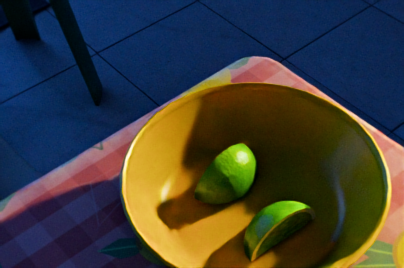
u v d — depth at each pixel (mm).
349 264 306
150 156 369
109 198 380
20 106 1515
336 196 368
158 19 1726
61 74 1587
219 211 364
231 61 1606
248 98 393
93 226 367
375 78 1553
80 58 1413
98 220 370
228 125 395
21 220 371
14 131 1461
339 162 373
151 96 1527
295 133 391
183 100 382
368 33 1668
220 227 356
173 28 1699
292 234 352
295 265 339
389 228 362
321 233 352
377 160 350
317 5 1753
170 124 380
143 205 348
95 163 399
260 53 1624
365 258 349
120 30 1698
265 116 394
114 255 354
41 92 1545
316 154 385
